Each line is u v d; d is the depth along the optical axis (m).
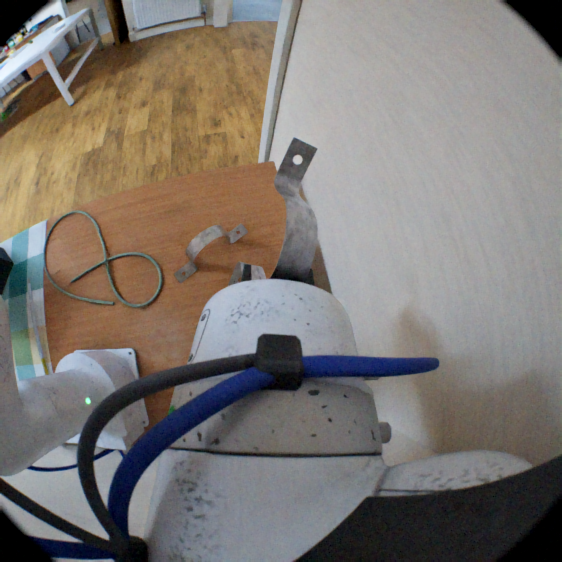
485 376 0.126
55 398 0.149
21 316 0.289
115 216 0.357
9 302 0.282
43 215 0.989
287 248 0.121
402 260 0.217
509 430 0.093
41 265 0.316
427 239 0.177
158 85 1.272
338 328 0.094
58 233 0.333
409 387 0.229
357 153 0.245
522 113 0.059
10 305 0.283
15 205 0.955
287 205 0.127
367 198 0.252
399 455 0.200
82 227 0.343
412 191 0.180
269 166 0.412
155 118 1.206
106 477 0.206
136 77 1.275
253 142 1.247
